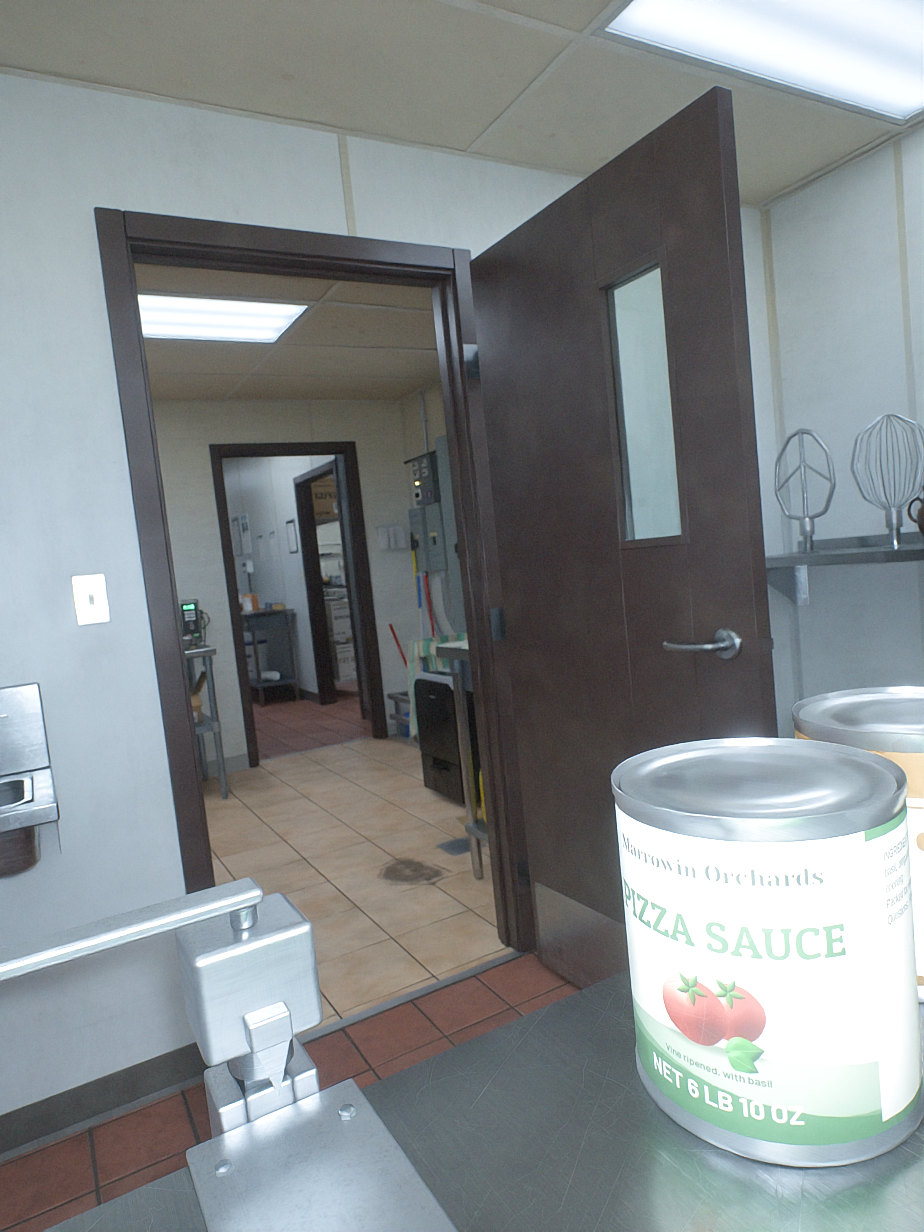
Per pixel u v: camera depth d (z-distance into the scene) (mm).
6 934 1746
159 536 1870
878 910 383
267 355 4090
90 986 1831
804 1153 386
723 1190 379
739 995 388
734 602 1547
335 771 4833
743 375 1482
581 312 1811
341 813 3984
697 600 1627
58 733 1789
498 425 2147
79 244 1791
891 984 389
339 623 7570
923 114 2304
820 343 2759
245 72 1802
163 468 4861
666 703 1740
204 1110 1842
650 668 1769
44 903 1781
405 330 3919
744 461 1487
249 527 8743
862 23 1865
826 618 2877
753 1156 394
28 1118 1769
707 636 1616
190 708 1928
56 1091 1800
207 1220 386
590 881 2058
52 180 1762
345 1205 386
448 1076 483
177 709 1897
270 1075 435
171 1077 1918
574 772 2057
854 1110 384
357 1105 457
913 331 2478
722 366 1500
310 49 1746
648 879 420
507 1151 418
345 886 3060
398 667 5664
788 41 1904
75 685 1804
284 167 2017
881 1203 363
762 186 2686
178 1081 1926
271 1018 434
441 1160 416
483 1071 484
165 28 1633
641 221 1624
